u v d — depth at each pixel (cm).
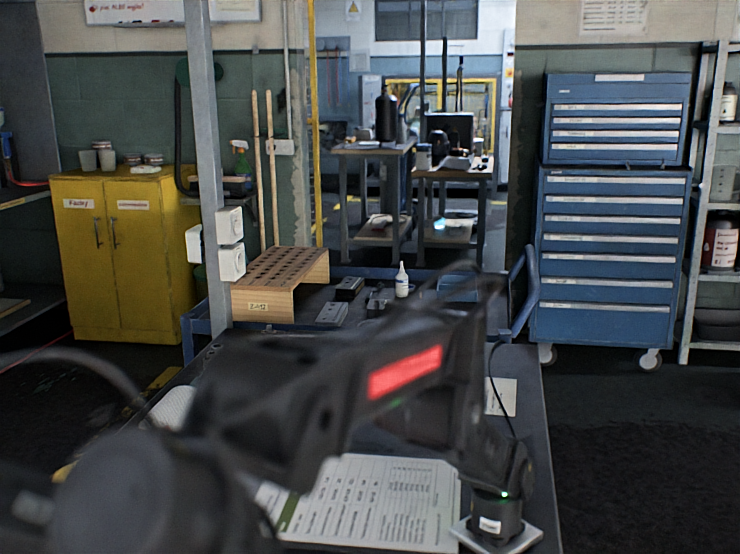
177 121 353.0
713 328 336.7
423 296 194.8
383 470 103.2
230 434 36.5
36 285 406.7
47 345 374.7
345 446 40.4
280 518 92.7
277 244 373.3
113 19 372.2
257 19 358.7
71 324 380.1
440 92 729.8
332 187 844.0
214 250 157.1
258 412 35.4
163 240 355.6
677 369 337.7
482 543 85.6
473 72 800.9
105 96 387.0
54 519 29.6
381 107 486.9
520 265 198.6
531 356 143.5
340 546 87.2
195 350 173.4
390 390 46.7
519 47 342.1
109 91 385.8
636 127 310.2
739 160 339.5
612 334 326.8
